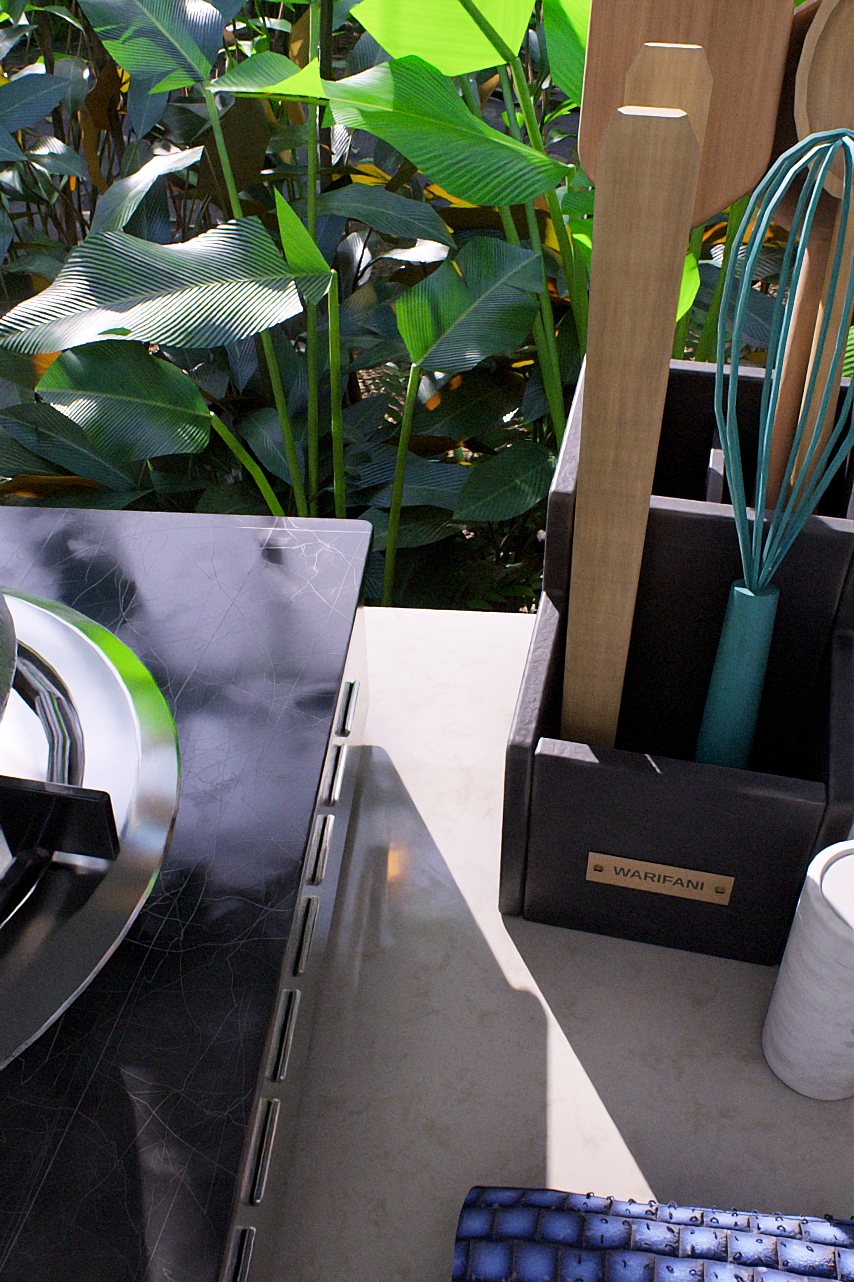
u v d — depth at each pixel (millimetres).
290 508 1815
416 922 451
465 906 457
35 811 314
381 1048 409
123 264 1139
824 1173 374
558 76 992
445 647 579
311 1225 362
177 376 1129
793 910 412
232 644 415
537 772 395
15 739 375
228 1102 281
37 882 323
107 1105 280
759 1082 398
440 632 588
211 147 1881
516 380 2106
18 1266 251
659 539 410
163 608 431
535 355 2408
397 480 1494
